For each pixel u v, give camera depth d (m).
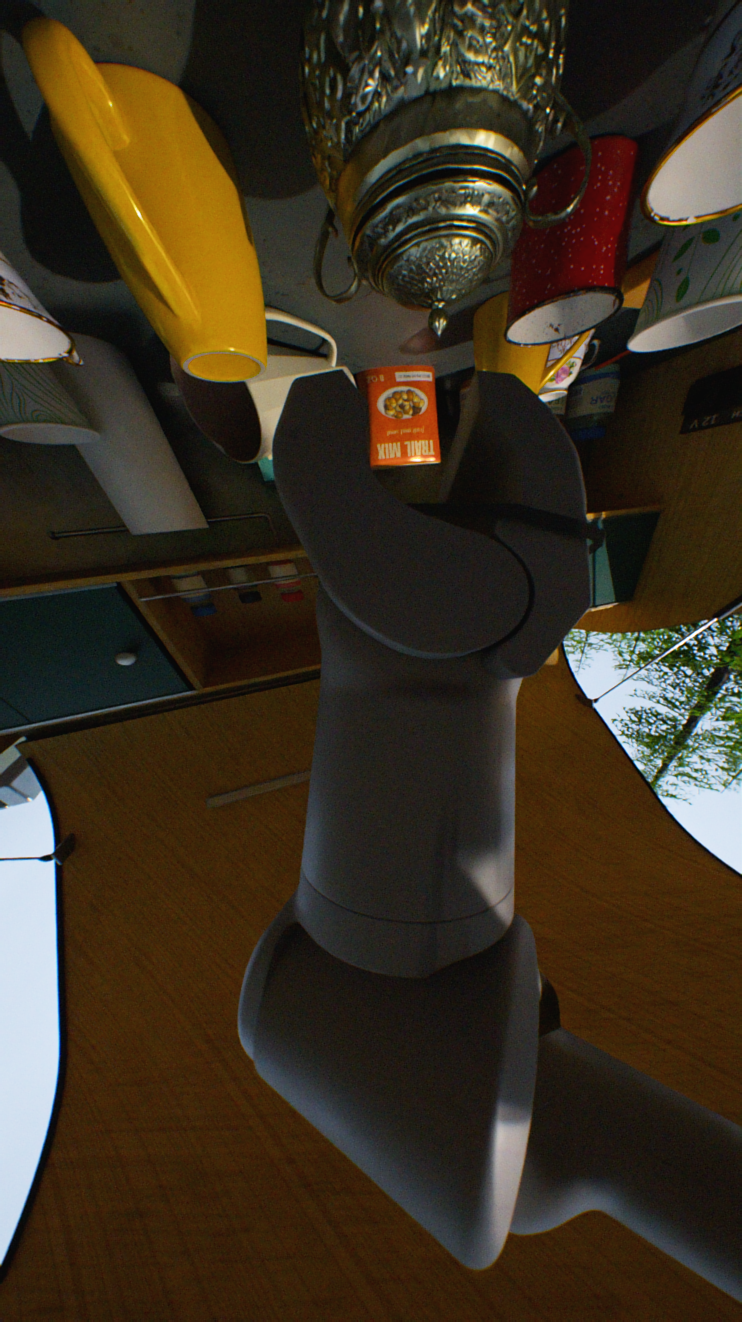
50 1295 0.407
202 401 0.402
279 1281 0.393
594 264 0.226
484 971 0.078
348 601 0.076
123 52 0.143
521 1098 0.069
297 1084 0.075
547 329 0.298
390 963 0.073
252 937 0.680
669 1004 0.575
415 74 0.119
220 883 0.714
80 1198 0.472
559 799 0.877
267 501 0.612
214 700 0.809
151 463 0.400
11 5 0.128
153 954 0.652
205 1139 0.507
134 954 0.649
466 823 0.080
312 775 0.098
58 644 0.465
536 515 0.080
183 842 0.740
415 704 0.082
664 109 0.188
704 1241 0.094
